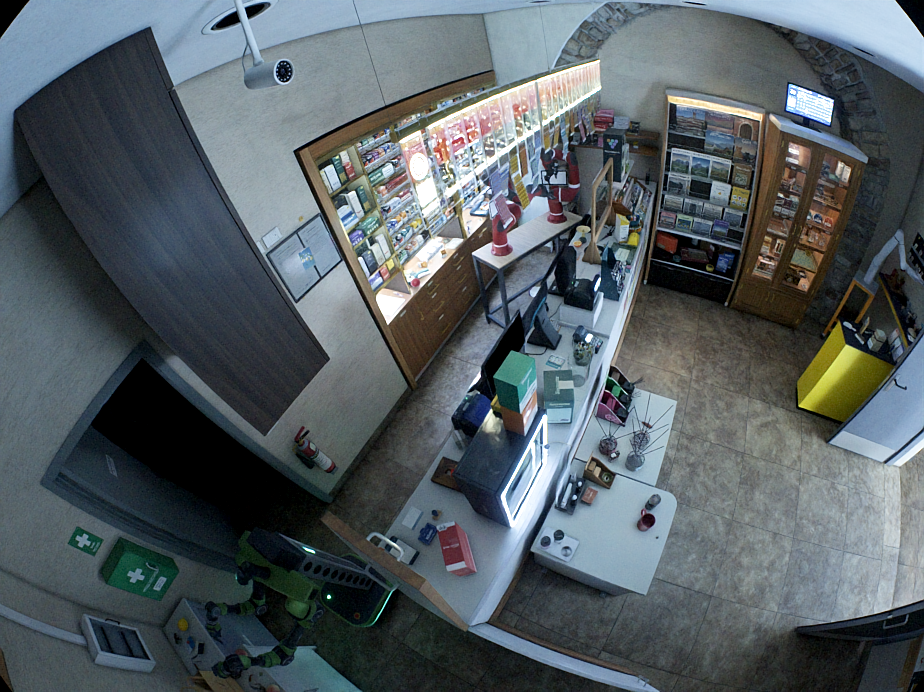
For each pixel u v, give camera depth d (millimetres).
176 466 3422
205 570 1793
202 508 2423
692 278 3415
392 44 1898
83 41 189
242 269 822
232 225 754
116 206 479
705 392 2794
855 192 1587
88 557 1023
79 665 520
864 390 1745
